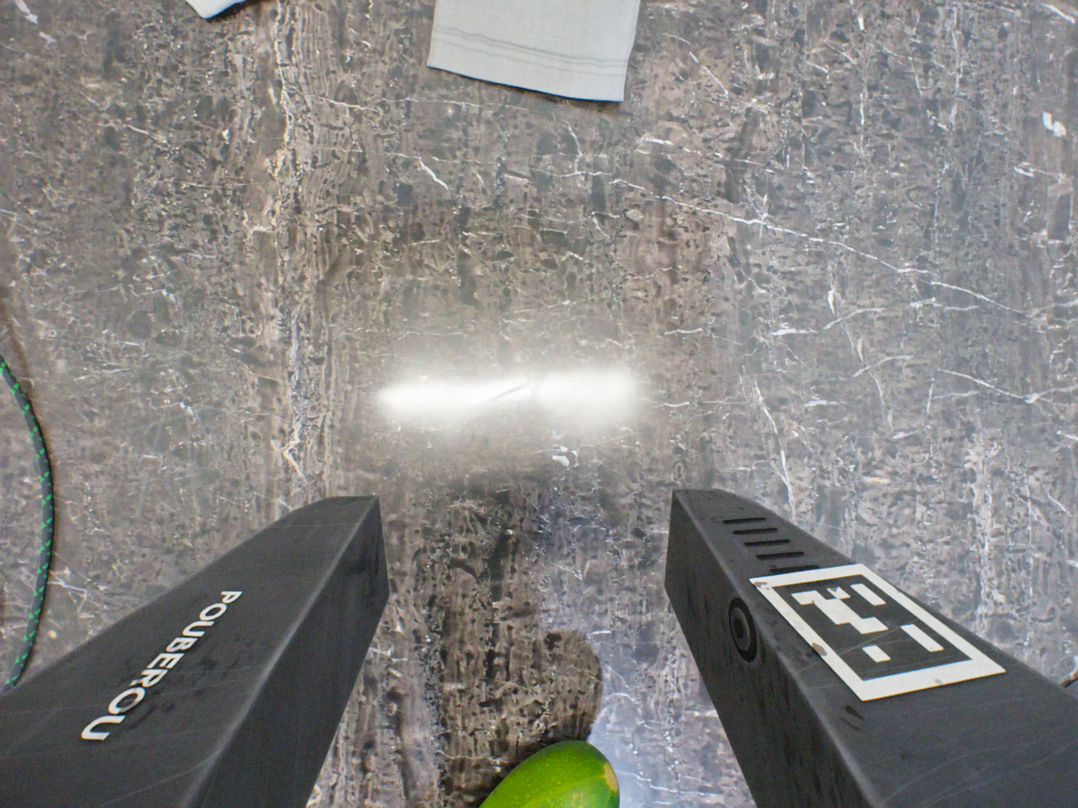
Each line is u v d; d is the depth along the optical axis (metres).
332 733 0.071
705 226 0.266
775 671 0.057
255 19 0.258
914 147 0.270
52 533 0.256
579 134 0.264
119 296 0.256
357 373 0.261
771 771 0.058
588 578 0.265
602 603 0.266
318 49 0.259
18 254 0.255
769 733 0.058
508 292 0.263
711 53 0.266
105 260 0.256
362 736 0.262
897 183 0.270
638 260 0.265
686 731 0.267
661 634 0.267
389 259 0.261
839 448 0.269
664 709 0.267
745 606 0.064
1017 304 0.272
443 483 0.262
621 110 0.264
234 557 0.075
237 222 0.258
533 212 0.263
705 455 0.267
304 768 0.062
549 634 0.265
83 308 0.256
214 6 0.248
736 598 0.067
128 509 0.257
